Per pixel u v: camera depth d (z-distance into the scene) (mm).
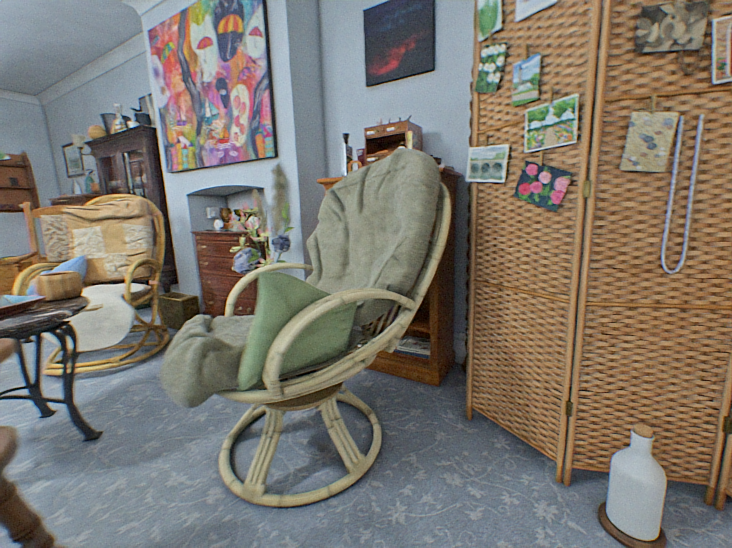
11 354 676
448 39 1720
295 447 1308
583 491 1067
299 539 940
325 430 1404
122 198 2249
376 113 1997
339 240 1490
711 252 894
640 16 821
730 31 790
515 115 1090
